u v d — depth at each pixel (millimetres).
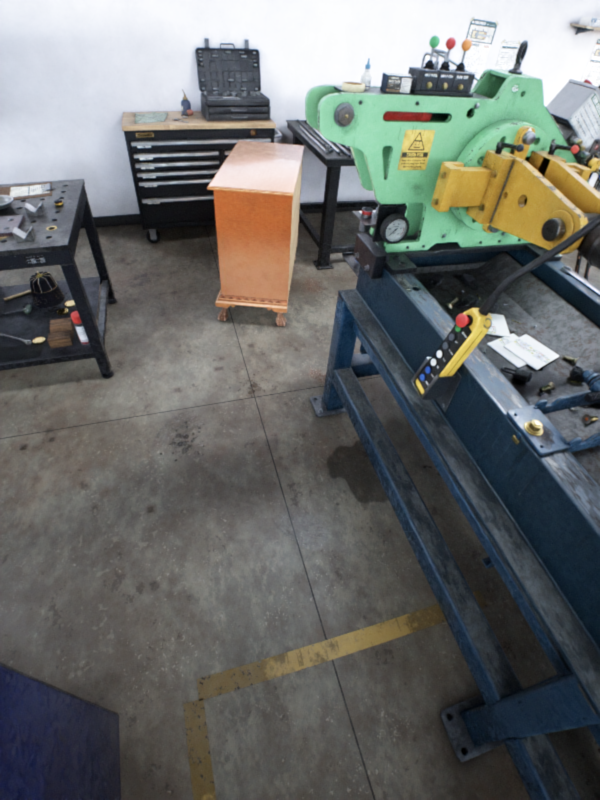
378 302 1726
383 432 1873
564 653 901
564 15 3632
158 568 1713
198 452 2140
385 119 1343
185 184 3372
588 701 843
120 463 2062
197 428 2250
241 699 1413
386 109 1278
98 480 1985
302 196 4233
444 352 1233
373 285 1745
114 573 1685
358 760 1311
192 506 1924
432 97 1287
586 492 944
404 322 1546
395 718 1399
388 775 1286
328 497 2004
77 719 971
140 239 3741
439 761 1318
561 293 1713
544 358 1514
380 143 1349
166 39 3038
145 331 2809
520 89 1340
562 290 1706
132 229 3875
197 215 3582
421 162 1434
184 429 2240
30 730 751
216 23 3052
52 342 2302
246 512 1921
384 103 1263
